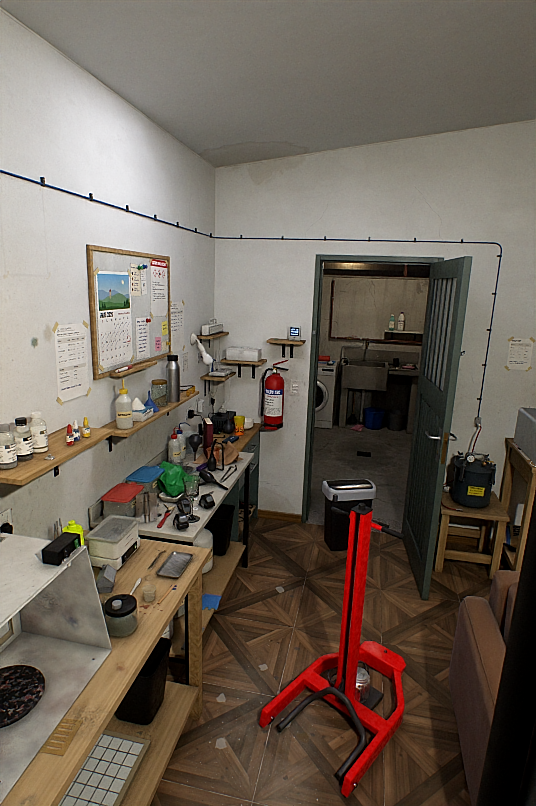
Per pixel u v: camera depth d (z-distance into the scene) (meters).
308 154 3.203
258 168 3.288
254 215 3.366
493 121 2.872
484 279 3.156
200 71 1.929
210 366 3.427
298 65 1.954
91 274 1.959
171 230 2.724
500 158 2.979
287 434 3.688
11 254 1.541
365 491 3.339
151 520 2.132
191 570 1.782
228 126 2.573
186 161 2.848
